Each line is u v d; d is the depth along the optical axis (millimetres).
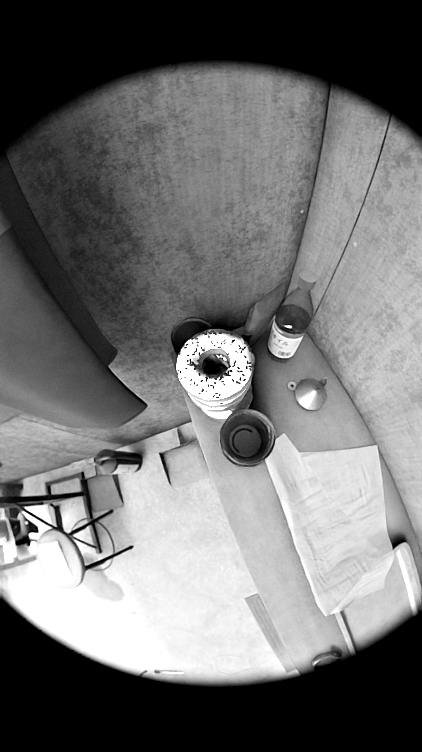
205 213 252
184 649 582
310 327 447
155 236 257
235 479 336
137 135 134
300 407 386
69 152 118
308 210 303
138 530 950
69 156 122
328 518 287
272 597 234
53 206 160
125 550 838
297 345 368
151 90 92
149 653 552
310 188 252
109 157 144
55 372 168
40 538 566
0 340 111
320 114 139
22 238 110
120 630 628
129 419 317
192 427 1210
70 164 130
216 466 349
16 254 83
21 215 97
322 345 427
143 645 583
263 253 354
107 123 109
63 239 200
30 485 1058
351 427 358
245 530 296
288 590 238
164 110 117
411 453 252
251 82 100
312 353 438
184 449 1151
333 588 212
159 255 286
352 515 284
